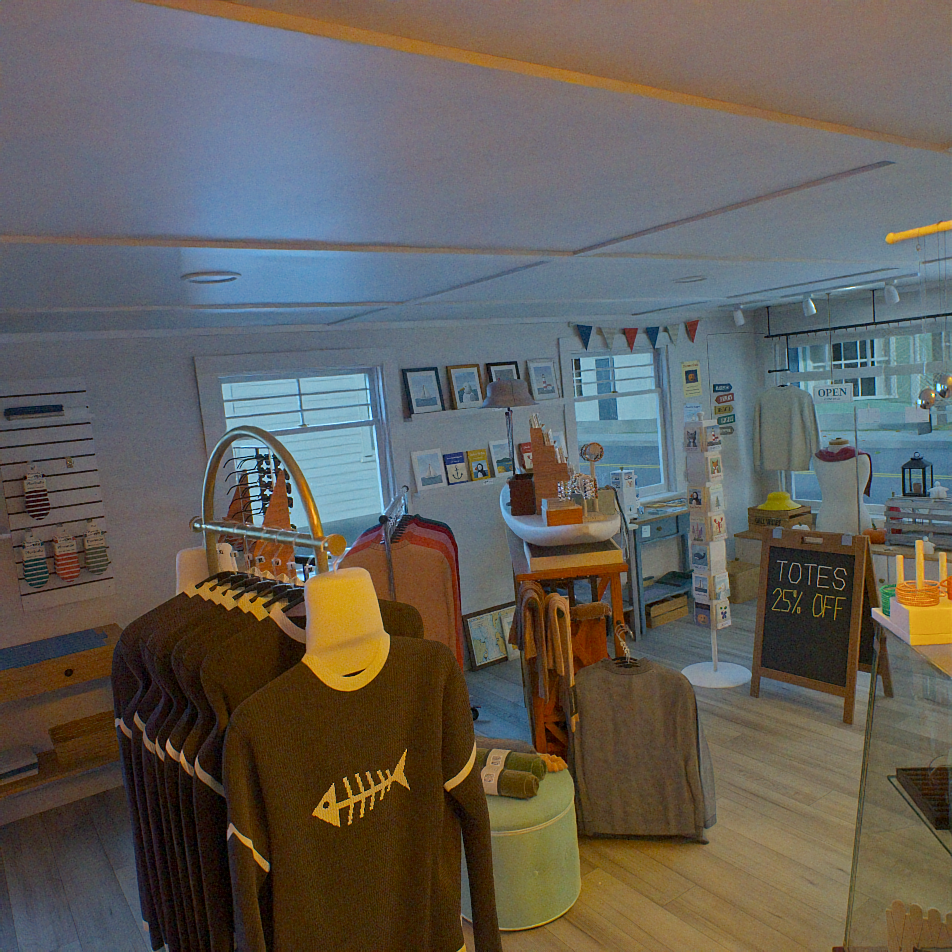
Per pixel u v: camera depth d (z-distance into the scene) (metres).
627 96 1.226
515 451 5.259
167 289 2.764
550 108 1.297
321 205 1.792
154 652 1.657
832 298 5.924
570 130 1.421
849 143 1.620
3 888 3.147
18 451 3.625
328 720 1.465
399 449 4.762
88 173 1.412
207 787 1.467
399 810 1.606
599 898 2.749
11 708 3.668
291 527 3.102
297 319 4.108
